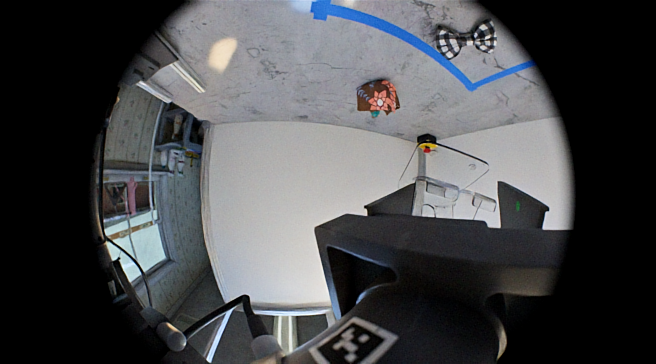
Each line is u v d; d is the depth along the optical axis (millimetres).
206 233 437
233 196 477
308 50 164
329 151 541
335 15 90
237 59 151
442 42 84
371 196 598
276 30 110
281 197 520
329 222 58
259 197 501
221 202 466
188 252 1107
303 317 1097
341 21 101
